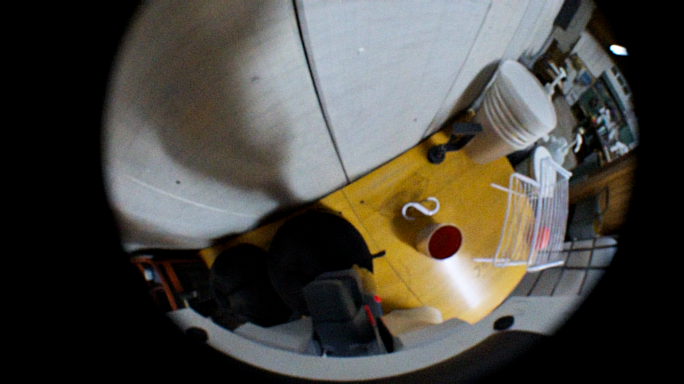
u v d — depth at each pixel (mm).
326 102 132
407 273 289
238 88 74
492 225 330
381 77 142
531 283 390
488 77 328
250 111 93
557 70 914
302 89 108
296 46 78
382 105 183
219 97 68
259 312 120
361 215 353
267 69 78
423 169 403
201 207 122
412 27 106
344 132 187
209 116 70
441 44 140
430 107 268
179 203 86
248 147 116
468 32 139
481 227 331
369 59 117
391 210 359
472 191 376
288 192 242
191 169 81
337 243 211
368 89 147
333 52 95
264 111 101
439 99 260
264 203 225
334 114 151
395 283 277
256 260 226
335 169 269
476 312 196
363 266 214
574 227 517
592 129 859
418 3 87
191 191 94
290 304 132
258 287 165
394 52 123
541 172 188
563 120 1773
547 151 363
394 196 373
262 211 248
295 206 326
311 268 162
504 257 277
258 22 52
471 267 281
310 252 178
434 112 301
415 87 187
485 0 98
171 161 58
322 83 113
